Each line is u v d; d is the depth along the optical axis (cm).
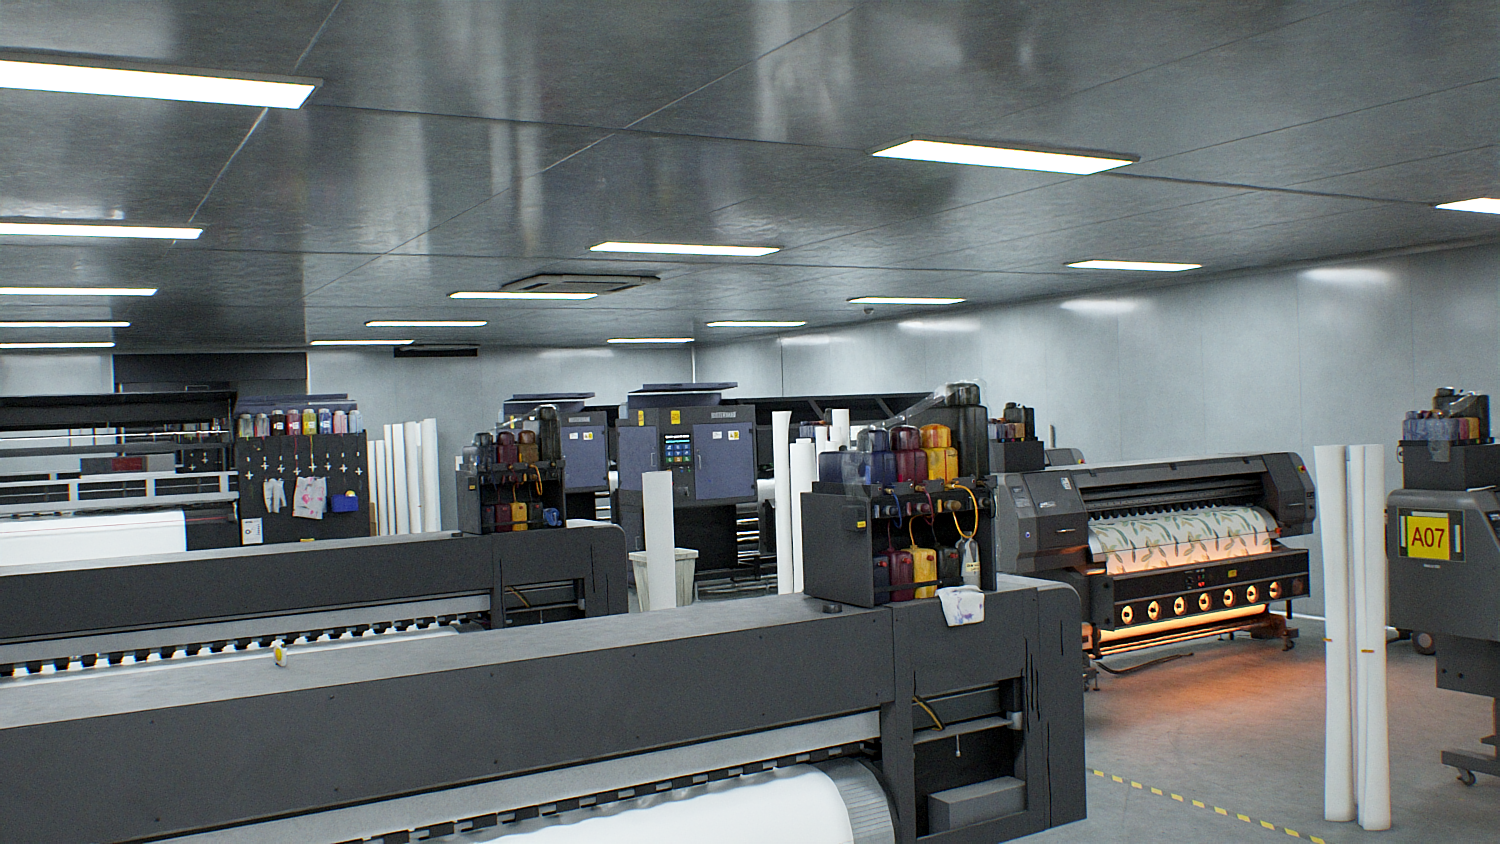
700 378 1886.9
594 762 252.1
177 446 1013.7
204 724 208.9
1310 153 533.7
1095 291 1180.9
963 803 292.2
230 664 241.7
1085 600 777.6
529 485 512.3
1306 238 836.8
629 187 559.7
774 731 273.4
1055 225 733.6
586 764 251.2
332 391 1633.0
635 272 898.9
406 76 364.3
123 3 289.9
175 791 206.5
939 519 314.6
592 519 1535.9
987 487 291.6
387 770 224.2
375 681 223.3
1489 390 860.4
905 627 282.1
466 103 398.7
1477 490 514.1
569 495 1521.1
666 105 413.0
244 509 1016.9
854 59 365.4
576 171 518.1
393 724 224.8
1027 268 970.6
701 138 463.8
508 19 315.9
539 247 746.3
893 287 1089.5
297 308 1069.2
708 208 626.5
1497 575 496.5
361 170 497.3
